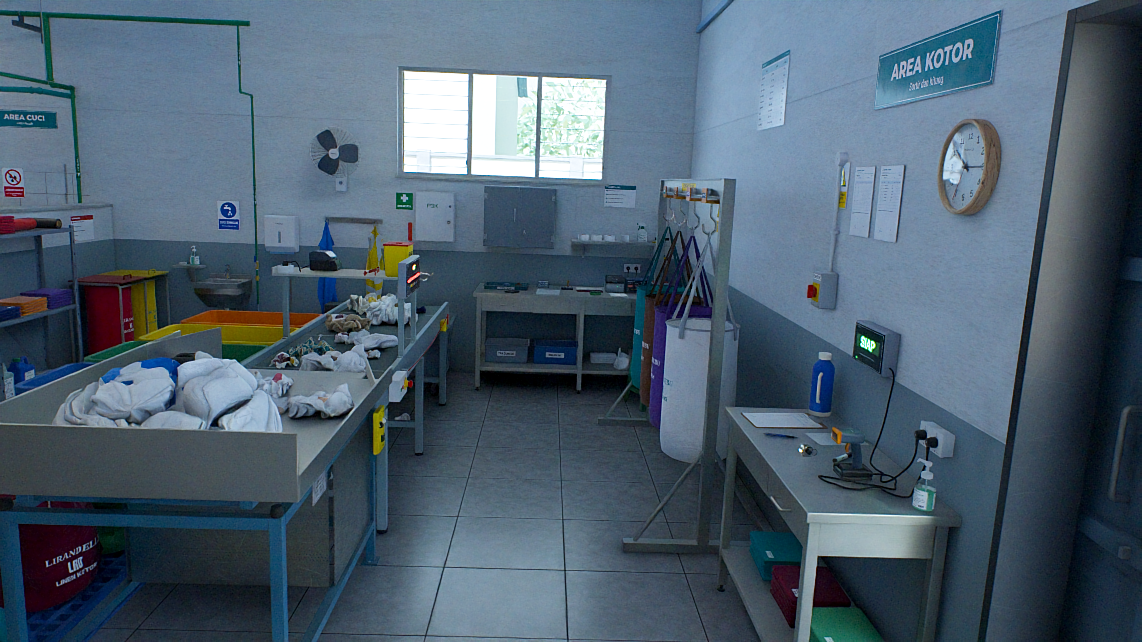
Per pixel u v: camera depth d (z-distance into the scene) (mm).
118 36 7228
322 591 3642
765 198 4936
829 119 3850
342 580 3294
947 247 2675
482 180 7501
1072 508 2284
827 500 2611
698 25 7212
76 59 7256
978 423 2449
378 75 7336
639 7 7278
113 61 7265
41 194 7463
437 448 5616
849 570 3413
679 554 4146
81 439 2359
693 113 7457
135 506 3159
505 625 3423
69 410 2612
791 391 4289
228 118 7376
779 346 4535
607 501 4799
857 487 2737
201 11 7205
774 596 3292
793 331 4291
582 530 4386
